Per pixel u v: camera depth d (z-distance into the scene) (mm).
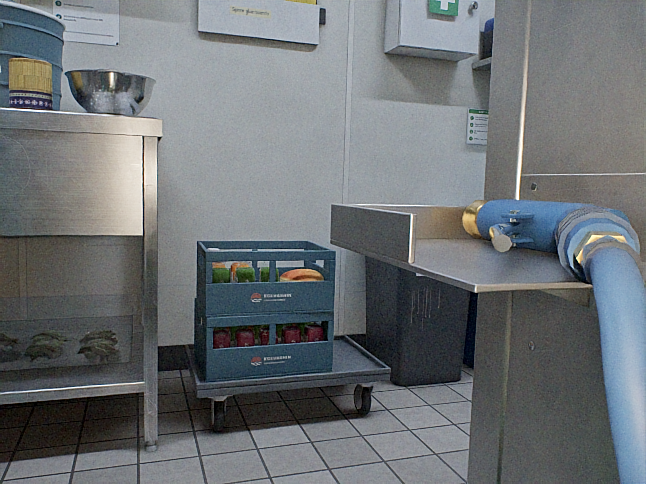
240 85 2159
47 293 2018
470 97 2484
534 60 455
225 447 1568
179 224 2140
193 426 1695
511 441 484
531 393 459
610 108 382
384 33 2323
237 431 1670
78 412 1771
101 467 1439
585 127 403
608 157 384
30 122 1335
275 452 1547
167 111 2084
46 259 2005
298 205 2283
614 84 379
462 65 2455
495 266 312
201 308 1747
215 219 2182
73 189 1386
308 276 1738
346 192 2342
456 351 2129
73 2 1946
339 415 1808
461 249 393
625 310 176
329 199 2323
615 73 378
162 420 1731
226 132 2161
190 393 1956
